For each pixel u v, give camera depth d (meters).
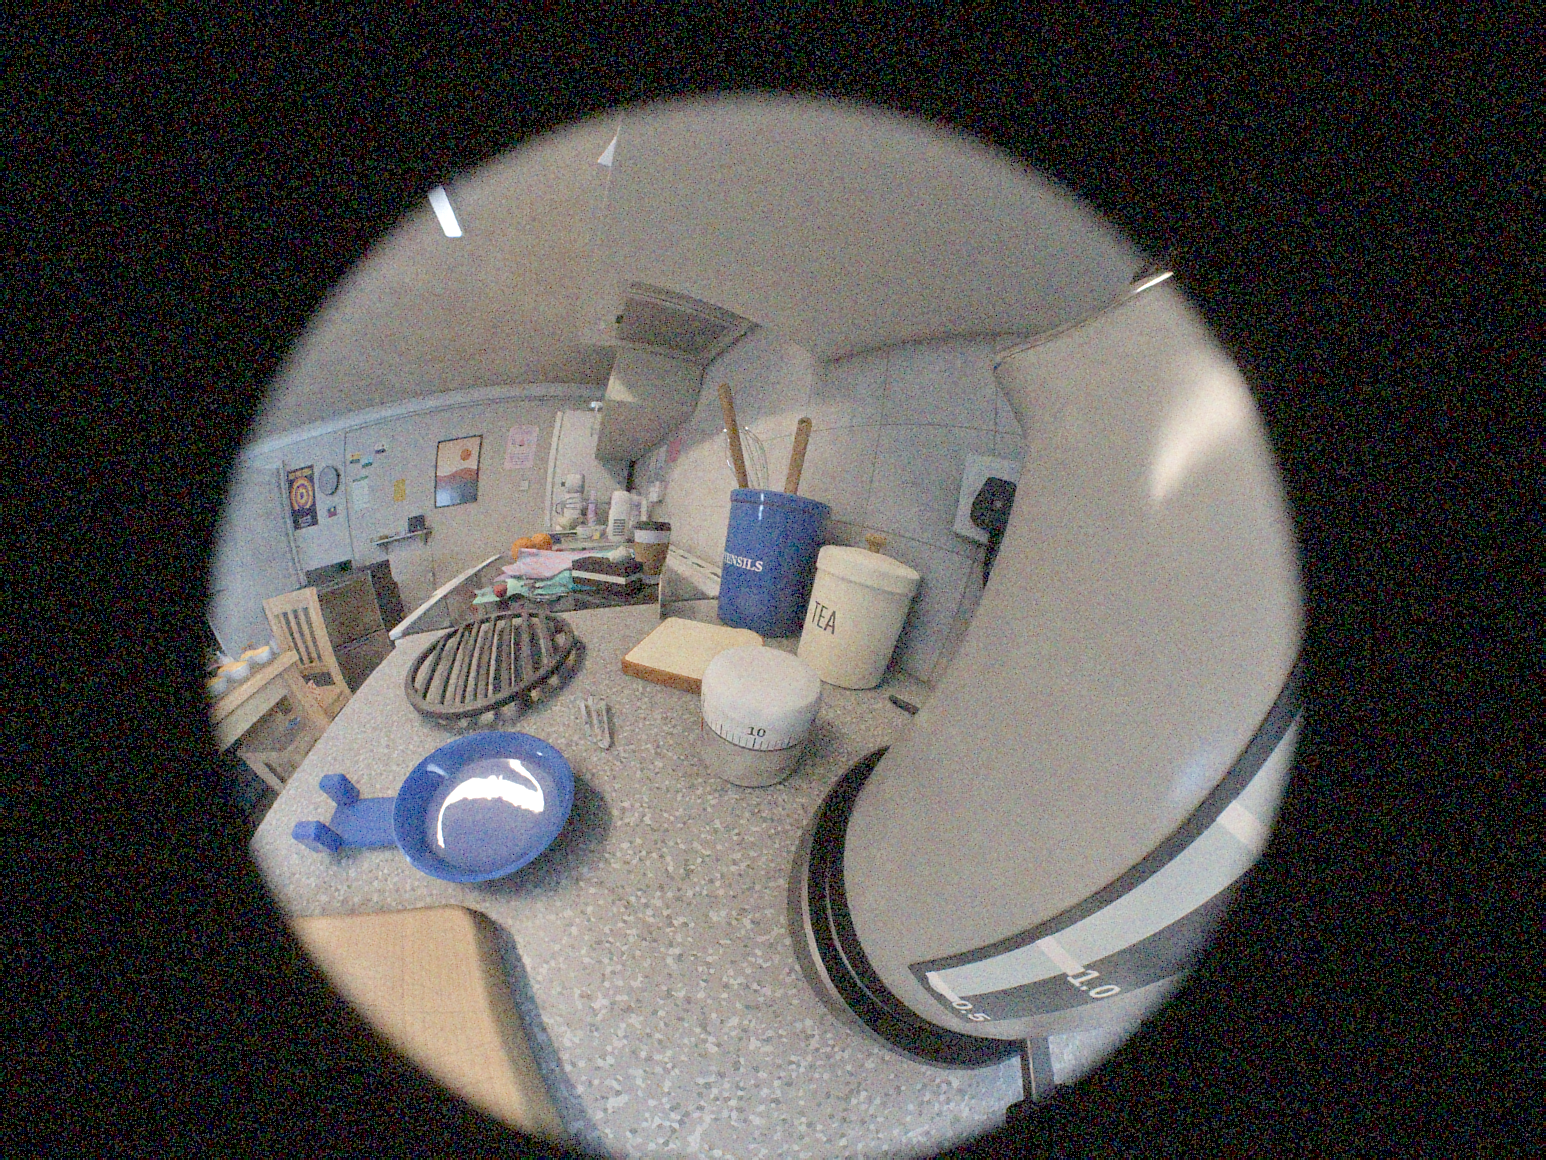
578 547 0.708
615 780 0.113
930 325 0.114
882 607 0.198
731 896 0.072
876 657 0.219
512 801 0.074
